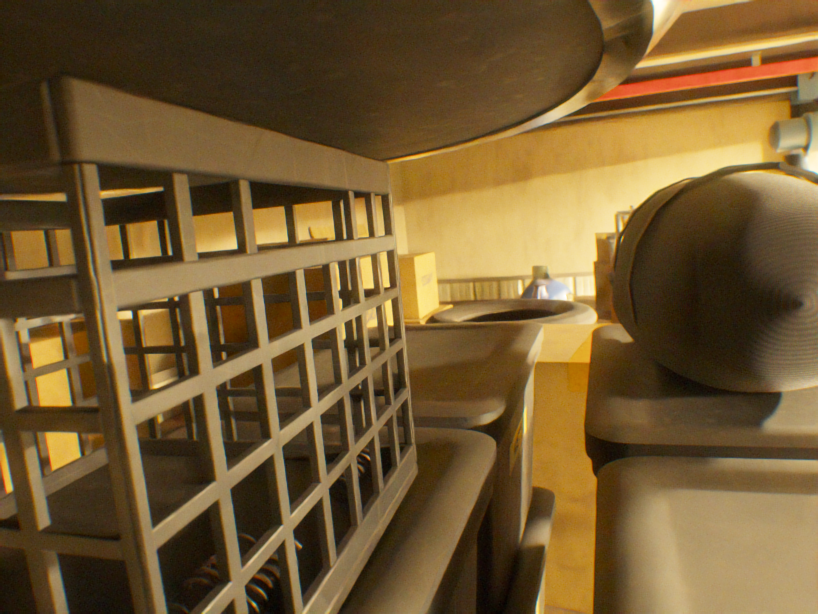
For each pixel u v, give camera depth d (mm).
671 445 536
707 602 317
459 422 671
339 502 445
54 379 1300
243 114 267
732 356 563
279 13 170
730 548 365
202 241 3792
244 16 168
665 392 687
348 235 394
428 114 335
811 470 444
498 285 7018
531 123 445
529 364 949
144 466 553
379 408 714
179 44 179
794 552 353
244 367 252
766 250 537
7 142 175
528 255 7143
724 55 3744
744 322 547
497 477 771
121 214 550
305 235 5109
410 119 339
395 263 484
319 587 309
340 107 279
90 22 157
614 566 350
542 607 1186
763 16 2467
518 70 274
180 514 205
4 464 1175
